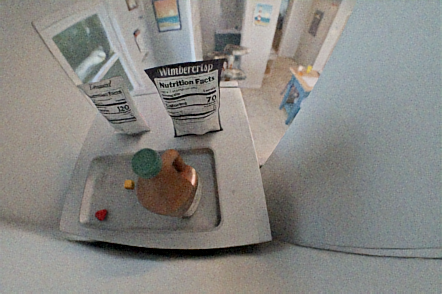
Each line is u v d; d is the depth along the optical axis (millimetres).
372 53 116
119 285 133
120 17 1104
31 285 55
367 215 141
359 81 149
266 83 3351
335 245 198
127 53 1397
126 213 357
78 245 290
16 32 244
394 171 108
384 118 120
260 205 382
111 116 404
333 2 2015
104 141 489
